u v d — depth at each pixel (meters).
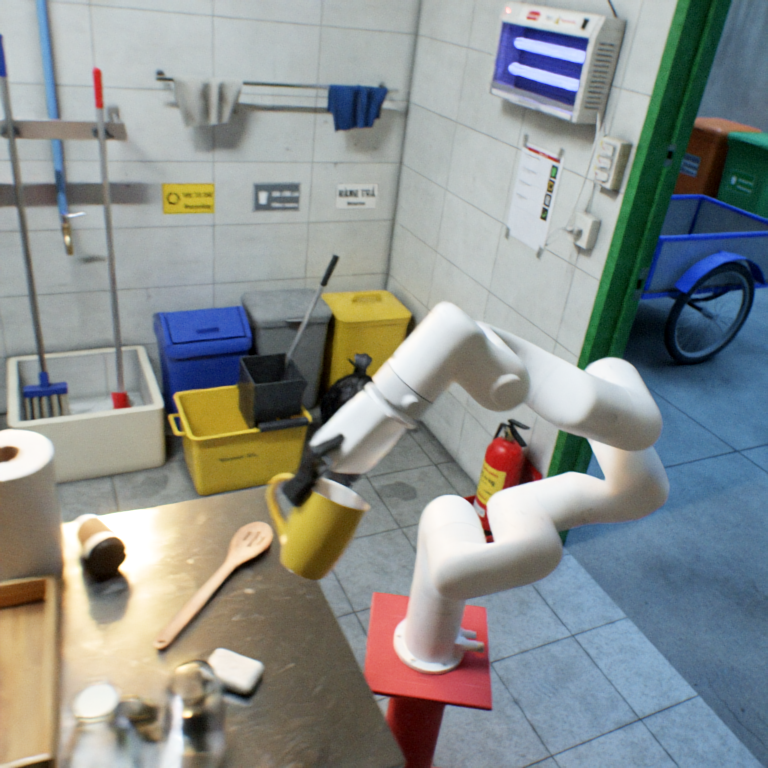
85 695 0.745
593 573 2.447
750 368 4.026
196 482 2.541
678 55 1.733
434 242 2.884
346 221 3.093
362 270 3.245
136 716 0.940
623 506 1.077
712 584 2.465
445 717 1.905
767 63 6.077
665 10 1.740
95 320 2.843
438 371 0.835
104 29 2.380
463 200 2.654
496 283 2.522
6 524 1.025
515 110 2.314
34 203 2.546
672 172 1.908
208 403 2.708
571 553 2.522
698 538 2.672
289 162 2.861
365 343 3.025
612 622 2.263
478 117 2.506
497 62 2.222
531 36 2.097
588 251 2.080
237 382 2.730
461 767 1.789
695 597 2.401
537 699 1.985
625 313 2.081
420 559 1.179
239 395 2.682
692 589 2.433
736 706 2.038
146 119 2.566
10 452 1.063
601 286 2.043
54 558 1.111
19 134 2.146
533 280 2.329
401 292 3.202
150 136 2.599
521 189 2.329
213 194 2.795
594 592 2.369
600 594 2.364
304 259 3.097
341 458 0.847
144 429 2.576
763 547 2.669
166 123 2.600
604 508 1.096
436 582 1.065
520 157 2.315
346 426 0.849
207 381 2.794
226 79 2.522
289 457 2.635
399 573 2.345
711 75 6.580
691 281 3.627
